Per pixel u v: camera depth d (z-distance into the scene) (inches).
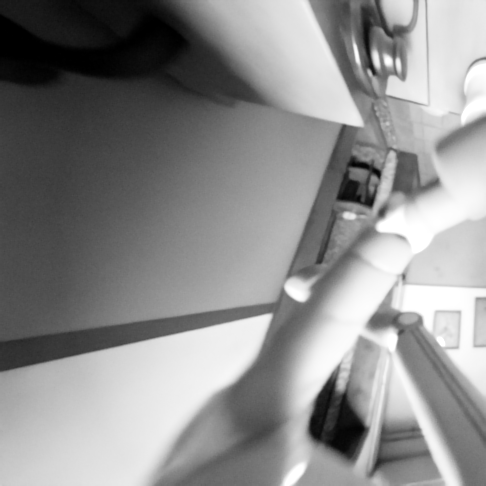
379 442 52.77
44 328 5.08
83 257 5.52
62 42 4.90
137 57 4.50
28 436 5.04
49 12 4.71
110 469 6.47
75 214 5.33
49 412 5.29
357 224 70.03
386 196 53.87
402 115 46.50
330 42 5.28
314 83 6.17
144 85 6.26
